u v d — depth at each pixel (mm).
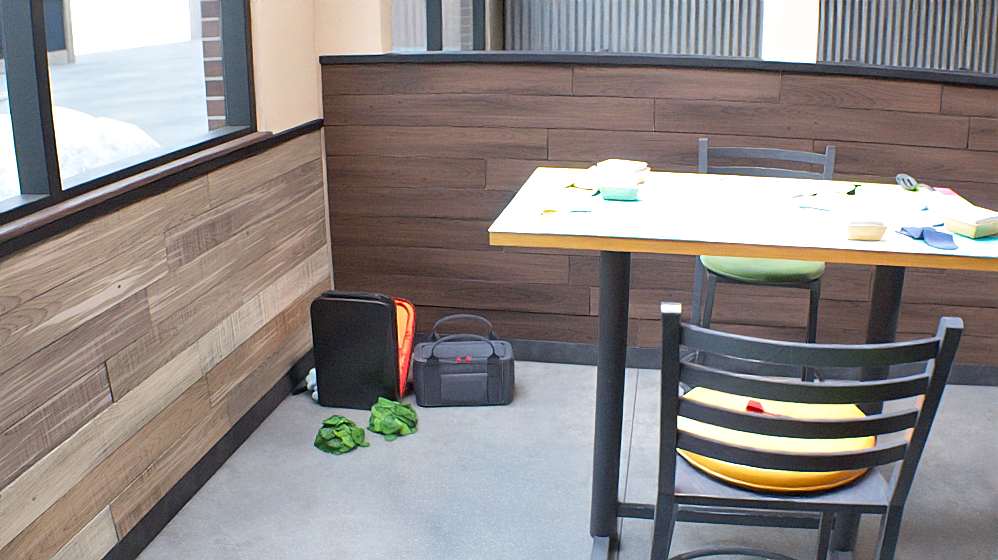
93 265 2055
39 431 1857
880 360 1165
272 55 3031
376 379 3140
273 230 3127
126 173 2242
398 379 3184
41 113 1863
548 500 2614
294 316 3353
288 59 3170
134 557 2254
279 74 3104
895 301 1955
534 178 2276
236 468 2778
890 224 1814
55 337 1911
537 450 2918
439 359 3193
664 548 1425
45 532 1868
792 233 1736
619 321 2110
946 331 1163
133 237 2230
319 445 2917
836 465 1257
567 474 2763
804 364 1176
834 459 1253
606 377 2161
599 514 2295
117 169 2217
